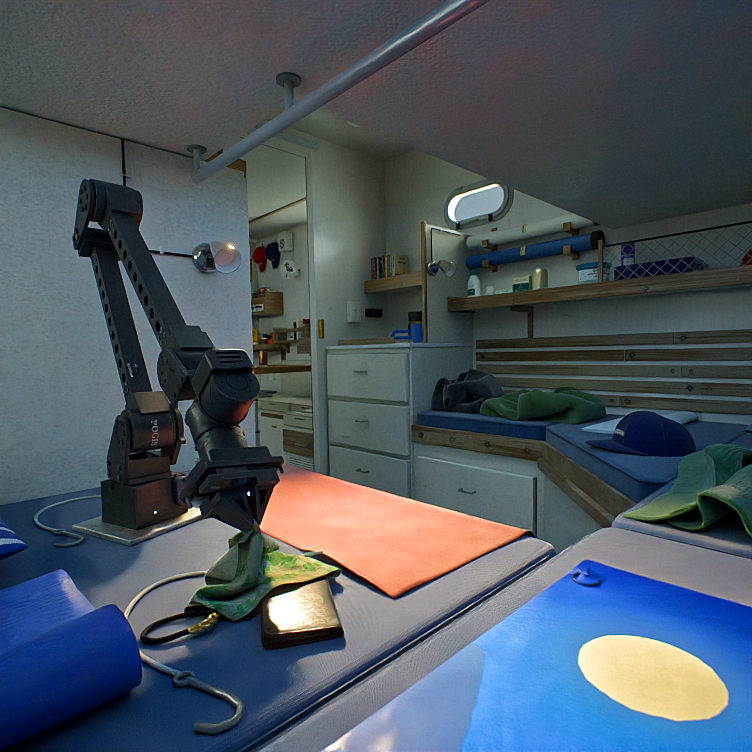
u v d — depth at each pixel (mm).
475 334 2469
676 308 1815
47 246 968
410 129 1048
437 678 402
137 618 505
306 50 768
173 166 1134
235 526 546
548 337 2179
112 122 989
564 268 2117
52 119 972
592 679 397
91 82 844
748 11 699
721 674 400
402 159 2768
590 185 1433
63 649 355
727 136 1116
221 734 348
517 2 671
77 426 1011
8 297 927
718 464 982
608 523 1084
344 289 2686
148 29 711
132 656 375
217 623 484
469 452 1958
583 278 1904
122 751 335
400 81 861
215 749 338
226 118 982
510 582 581
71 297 998
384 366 2262
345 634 469
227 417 566
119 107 931
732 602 511
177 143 1093
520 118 1008
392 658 442
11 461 936
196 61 790
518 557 635
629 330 1938
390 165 2838
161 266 1120
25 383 948
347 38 740
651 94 923
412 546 675
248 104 929
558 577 577
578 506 1376
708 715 356
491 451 1868
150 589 563
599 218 1800
